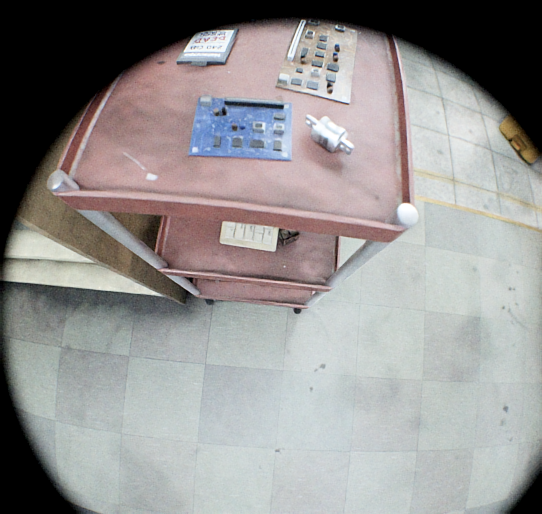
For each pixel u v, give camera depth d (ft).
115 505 2.899
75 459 2.910
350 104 1.031
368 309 3.577
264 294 2.942
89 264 2.857
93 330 3.141
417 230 3.812
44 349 3.029
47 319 3.078
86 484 2.884
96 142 0.890
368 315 3.566
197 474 3.080
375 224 0.891
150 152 0.909
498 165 4.206
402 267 3.709
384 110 1.048
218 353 3.288
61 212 1.114
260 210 0.855
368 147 1.011
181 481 3.046
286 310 3.449
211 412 3.193
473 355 3.679
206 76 0.976
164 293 2.612
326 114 1.010
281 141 0.955
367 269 3.645
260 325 3.388
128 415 3.071
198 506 3.029
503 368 3.716
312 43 1.053
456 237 3.882
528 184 4.262
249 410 3.247
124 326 3.195
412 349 3.580
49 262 2.798
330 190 0.967
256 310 3.406
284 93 1.003
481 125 4.300
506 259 3.956
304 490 3.198
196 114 0.938
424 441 3.445
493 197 4.084
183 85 0.960
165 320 3.263
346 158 0.993
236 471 3.138
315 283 1.970
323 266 1.993
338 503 3.221
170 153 0.917
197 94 0.960
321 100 1.017
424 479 3.381
